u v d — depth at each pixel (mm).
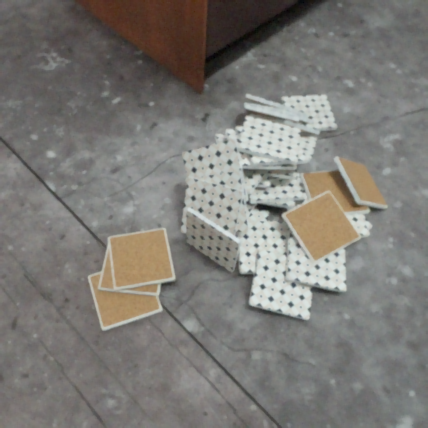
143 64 878
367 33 941
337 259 638
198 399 556
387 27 953
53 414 544
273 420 549
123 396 556
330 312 618
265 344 594
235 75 865
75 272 643
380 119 811
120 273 613
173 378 568
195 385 564
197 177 631
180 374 571
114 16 891
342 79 864
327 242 630
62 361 577
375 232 686
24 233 675
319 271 622
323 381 570
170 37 790
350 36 935
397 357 587
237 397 557
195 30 723
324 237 632
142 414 547
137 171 740
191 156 633
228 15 724
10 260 651
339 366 580
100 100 824
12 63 873
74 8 970
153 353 585
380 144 779
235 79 859
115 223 687
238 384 571
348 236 636
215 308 619
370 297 631
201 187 625
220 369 577
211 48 753
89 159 751
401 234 684
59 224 684
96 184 724
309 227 635
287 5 835
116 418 543
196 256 660
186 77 834
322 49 911
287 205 665
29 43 906
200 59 764
